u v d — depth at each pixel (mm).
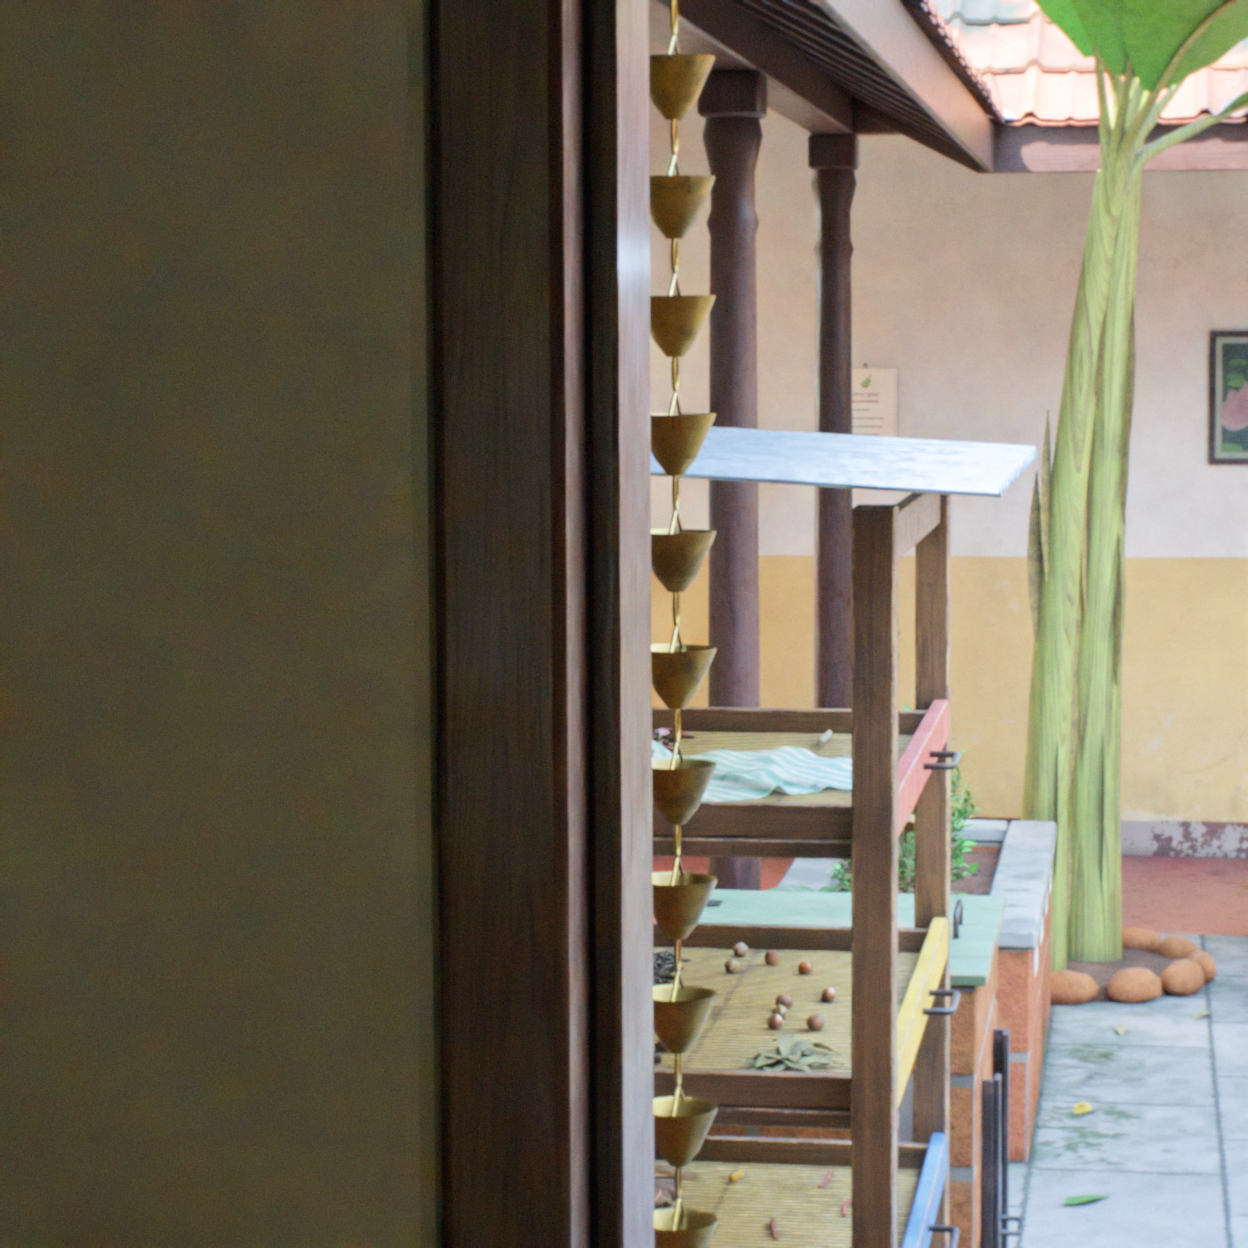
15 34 966
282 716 971
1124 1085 7446
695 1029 2994
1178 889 10055
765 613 10841
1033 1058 7005
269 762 973
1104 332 8246
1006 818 10771
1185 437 10565
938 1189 4510
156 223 964
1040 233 10583
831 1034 4130
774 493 10801
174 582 973
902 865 6993
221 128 958
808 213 10700
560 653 958
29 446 977
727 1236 4347
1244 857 10655
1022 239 10594
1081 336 8242
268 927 978
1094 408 8308
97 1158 993
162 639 975
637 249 1021
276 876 976
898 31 5427
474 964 968
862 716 3654
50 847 987
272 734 972
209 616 972
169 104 960
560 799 962
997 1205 5124
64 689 982
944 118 6661
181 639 974
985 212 10606
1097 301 8215
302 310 959
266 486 966
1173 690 10644
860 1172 3700
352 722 968
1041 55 9076
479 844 965
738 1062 3973
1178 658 10632
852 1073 3694
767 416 10782
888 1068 3684
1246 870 10401
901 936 4669
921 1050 4701
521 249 947
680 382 10819
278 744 972
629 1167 1021
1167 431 10573
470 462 955
